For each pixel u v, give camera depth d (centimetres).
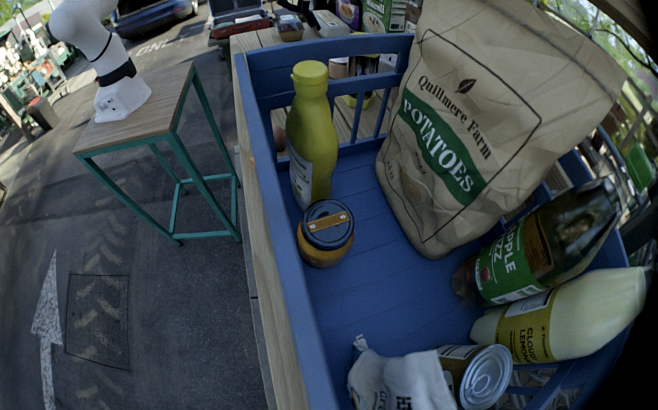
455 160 17.9
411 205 27.8
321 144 22.3
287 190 37.8
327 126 21.7
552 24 5.6
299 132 23.1
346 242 23.5
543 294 8.8
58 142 214.8
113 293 102.1
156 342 84.6
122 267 112.7
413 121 24.0
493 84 12.1
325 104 21.1
